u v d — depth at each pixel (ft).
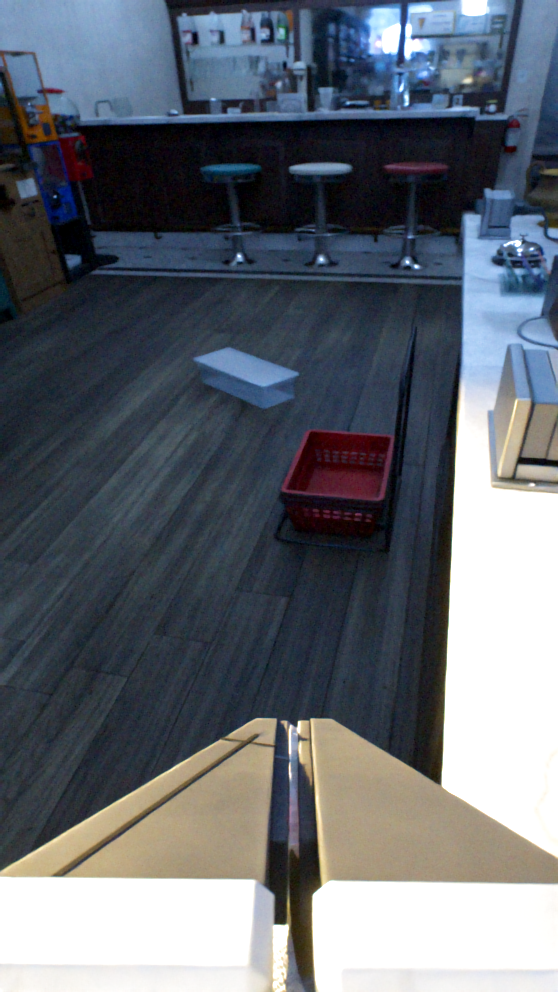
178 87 19.151
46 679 4.206
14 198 10.494
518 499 1.531
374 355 8.976
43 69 12.972
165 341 9.724
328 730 0.327
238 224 13.237
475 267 3.398
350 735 0.319
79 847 0.216
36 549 5.411
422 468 6.349
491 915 0.169
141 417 7.518
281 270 13.181
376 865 0.205
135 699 4.047
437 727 2.476
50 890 0.178
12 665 4.318
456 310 10.595
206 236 14.982
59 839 0.221
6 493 6.182
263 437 7.004
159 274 13.208
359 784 0.264
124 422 7.420
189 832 0.225
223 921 0.167
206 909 0.171
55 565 5.221
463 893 0.177
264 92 13.612
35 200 11.031
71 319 10.804
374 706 3.947
